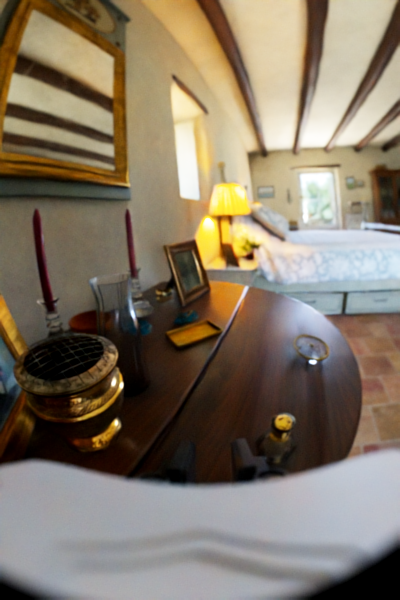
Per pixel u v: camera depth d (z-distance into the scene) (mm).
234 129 3551
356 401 196
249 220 2137
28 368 201
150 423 245
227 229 2056
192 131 1898
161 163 1159
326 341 376
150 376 359
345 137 3384
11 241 463
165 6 991
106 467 165
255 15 1029
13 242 468
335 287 1650
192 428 231
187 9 1028
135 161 947
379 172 3349
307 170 4541
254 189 5193
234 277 1516
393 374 739
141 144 987
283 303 627
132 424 243
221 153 2444
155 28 1094
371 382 776
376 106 1936
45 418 155
